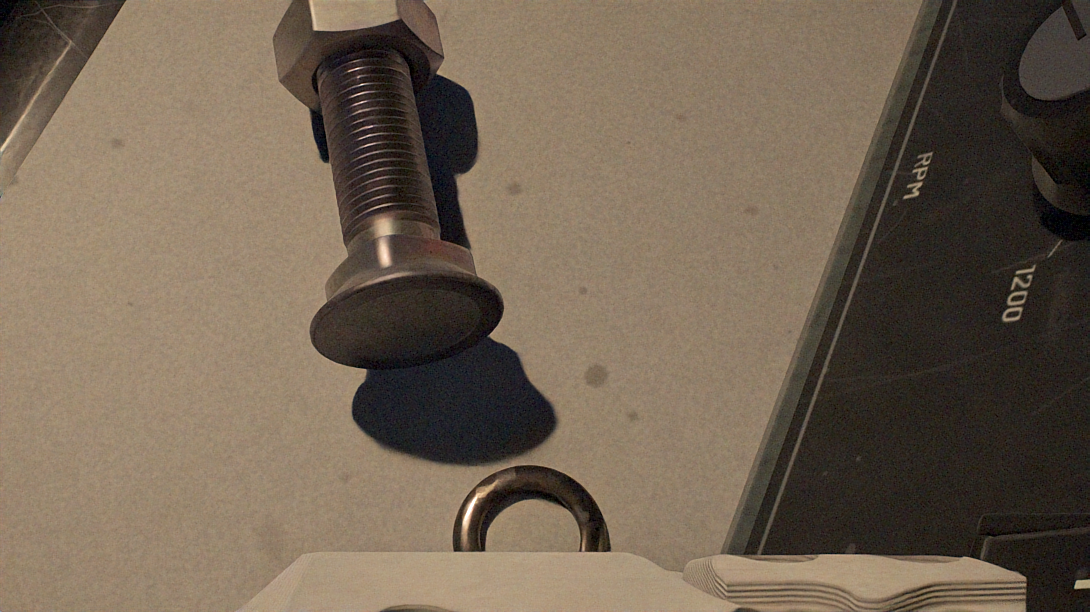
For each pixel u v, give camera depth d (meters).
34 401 0.225
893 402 0.189
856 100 0.251
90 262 0.234
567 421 0.226
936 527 0.172
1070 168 0.176
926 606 0.100
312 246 0.237
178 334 0.230
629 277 0.236
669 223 0.240
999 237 0.191
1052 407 0.170
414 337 0.220
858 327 0.201
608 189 0.243
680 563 0.218
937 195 0.205
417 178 0.223
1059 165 0.178
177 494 0.220
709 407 0.228
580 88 0.250
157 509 0.219
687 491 0.222
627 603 0.094
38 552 0.216
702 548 0.219
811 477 0.192
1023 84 0.178
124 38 0.251
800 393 0.203
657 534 0.220
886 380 0.192
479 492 0.219
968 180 0.202
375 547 0.217
